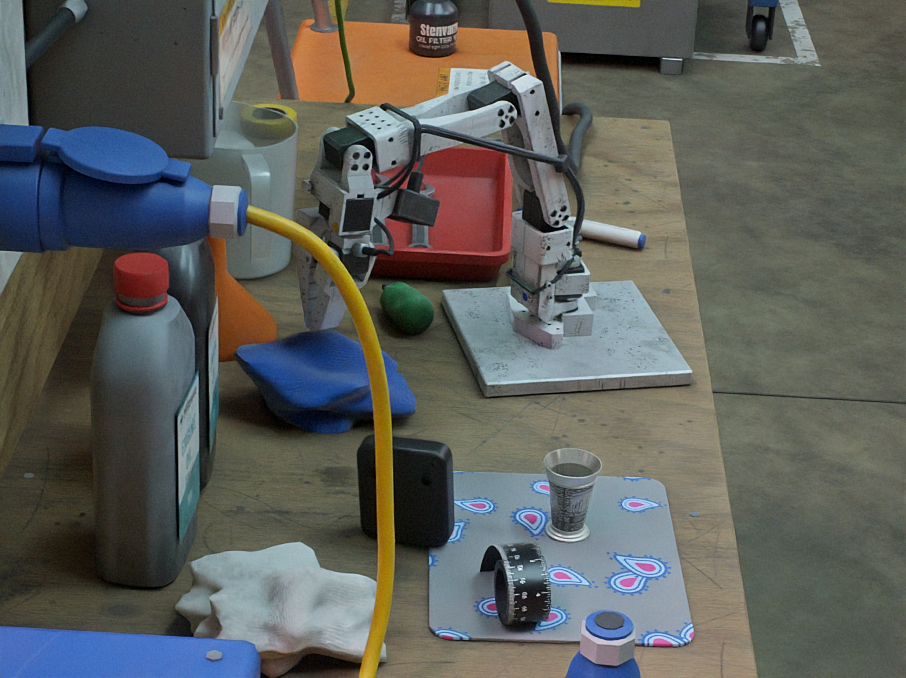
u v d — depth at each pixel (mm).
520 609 1441
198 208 1232
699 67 5102
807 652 2920
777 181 4468
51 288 1714
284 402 1683
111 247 1245
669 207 2152
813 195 4408
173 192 1229
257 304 1843
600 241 2067
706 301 3921
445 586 1504
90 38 1560
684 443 1712
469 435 1708
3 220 1223
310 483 1629
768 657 2905
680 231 2098
